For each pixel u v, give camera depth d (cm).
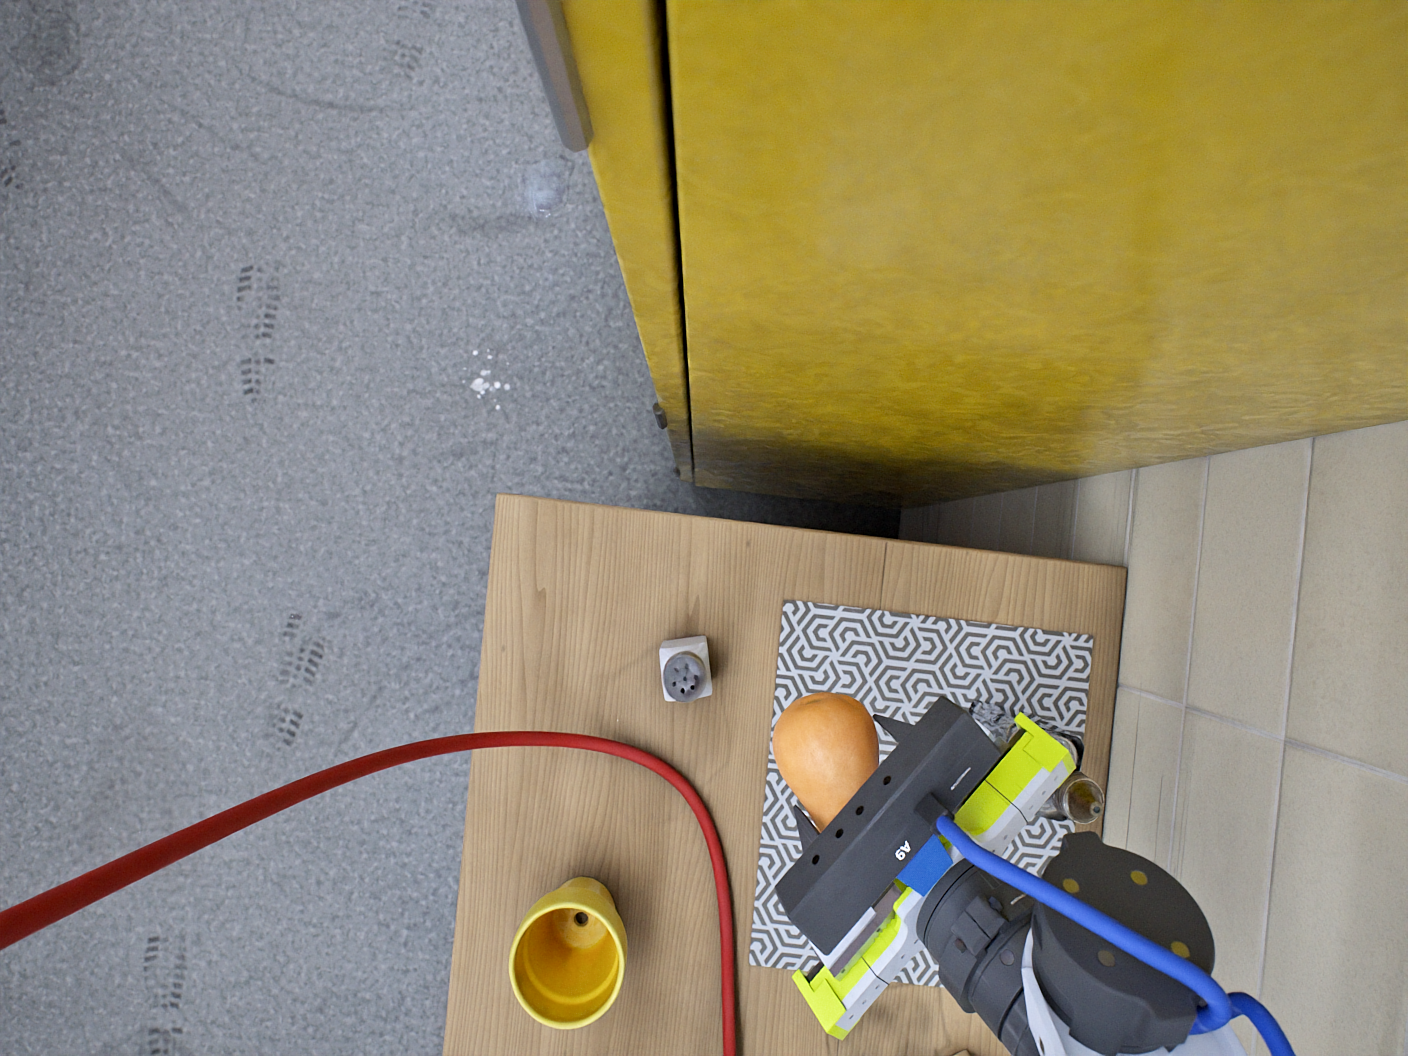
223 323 165.5
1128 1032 28.1
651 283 39.3
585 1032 75.5
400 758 58.2
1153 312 34.0
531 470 165.5
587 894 67.8
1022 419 59.2
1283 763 54.3
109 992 165.5
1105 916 28.1
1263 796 55.7
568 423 165.5
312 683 165.5
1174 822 65.5
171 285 165.5
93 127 165.5
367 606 165.5
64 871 165.5
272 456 165.5
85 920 165.5
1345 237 25.4
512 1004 75.5
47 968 165.5
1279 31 16.8
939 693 75.4
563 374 165.5
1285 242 26.2
